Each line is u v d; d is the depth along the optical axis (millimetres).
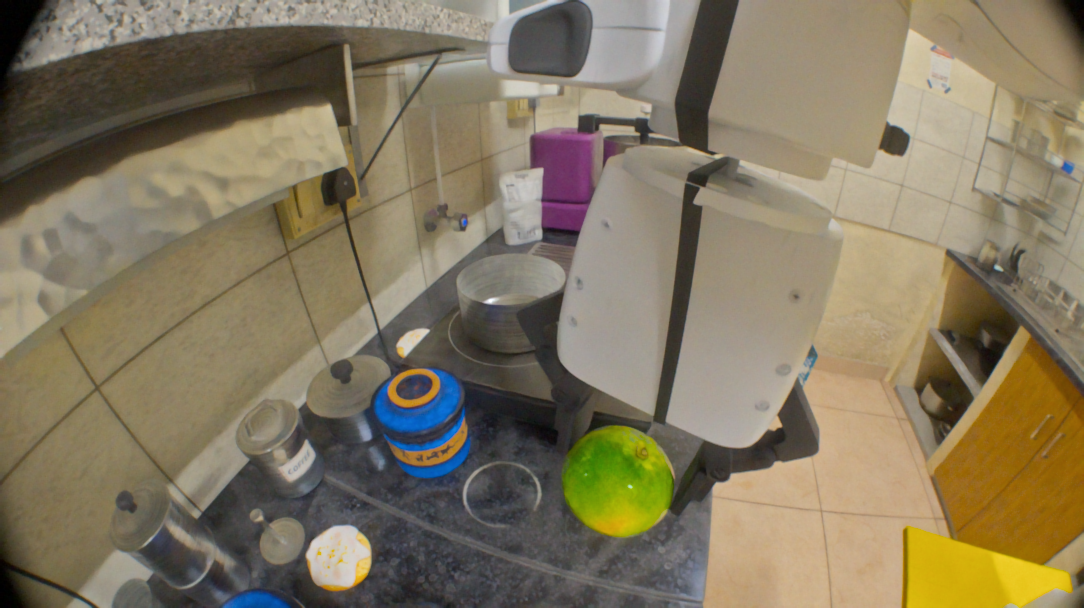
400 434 368
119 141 115
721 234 107
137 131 125
